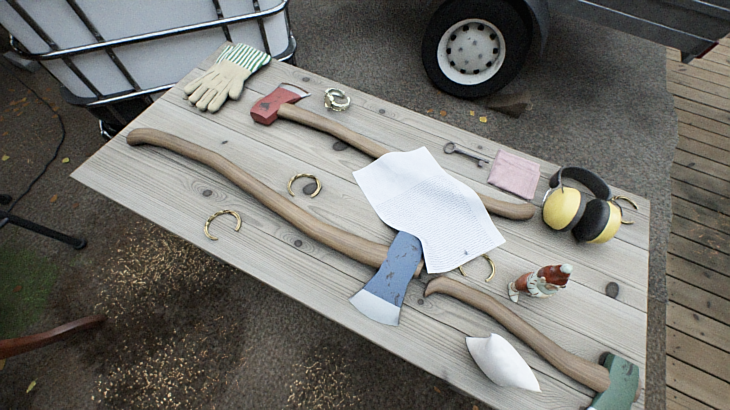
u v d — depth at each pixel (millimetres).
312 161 674
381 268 533
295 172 658
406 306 532
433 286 531
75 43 1013
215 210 608
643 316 538
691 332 1164
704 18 1148
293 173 657
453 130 731
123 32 1040
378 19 2063
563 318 531
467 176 669
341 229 571
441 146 706
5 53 1692
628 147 1592
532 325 524
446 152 693
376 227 603
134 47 1091
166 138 650
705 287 1250
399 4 2158
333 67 1814
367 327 514
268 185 640
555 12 2176
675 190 1476
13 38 1020
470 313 530
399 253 536
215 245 574
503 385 451
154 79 1215
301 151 686
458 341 508
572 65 1898
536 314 533
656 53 1986
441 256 573
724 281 1265
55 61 1040
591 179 647
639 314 539
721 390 1073
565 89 1790
